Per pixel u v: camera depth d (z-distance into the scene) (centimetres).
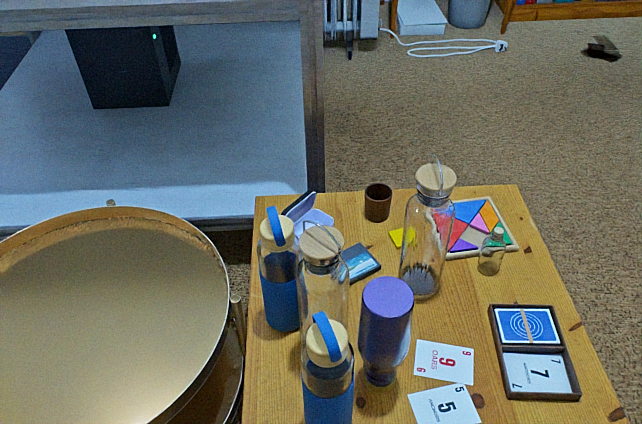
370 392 79.9
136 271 108.6
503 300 91.6
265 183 147.0
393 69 236.0
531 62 238.4
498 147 194.7
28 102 178.5
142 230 116.9
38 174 151.4
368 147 195.9
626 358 132.7
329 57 244.8
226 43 206.5
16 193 145.7
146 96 172.4
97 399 88.9
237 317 101.4
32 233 114.6
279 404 78.8
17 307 102.6
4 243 111.1
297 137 162.0
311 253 67.0
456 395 79.3
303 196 98.6
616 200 173.6
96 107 174.2
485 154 191.9
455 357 83.8
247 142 160.6
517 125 204.2
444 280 94.9
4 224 137.1
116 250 112.8
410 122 206.9
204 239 112.1
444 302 91.5
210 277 107.2
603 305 144.2
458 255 97.6
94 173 151.3
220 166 152.6
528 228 103.7
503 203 108.8
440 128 203.7
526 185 179.5
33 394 89.7
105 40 158.7
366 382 79.9
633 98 216.2
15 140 163.2
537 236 102.1
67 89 184.1
